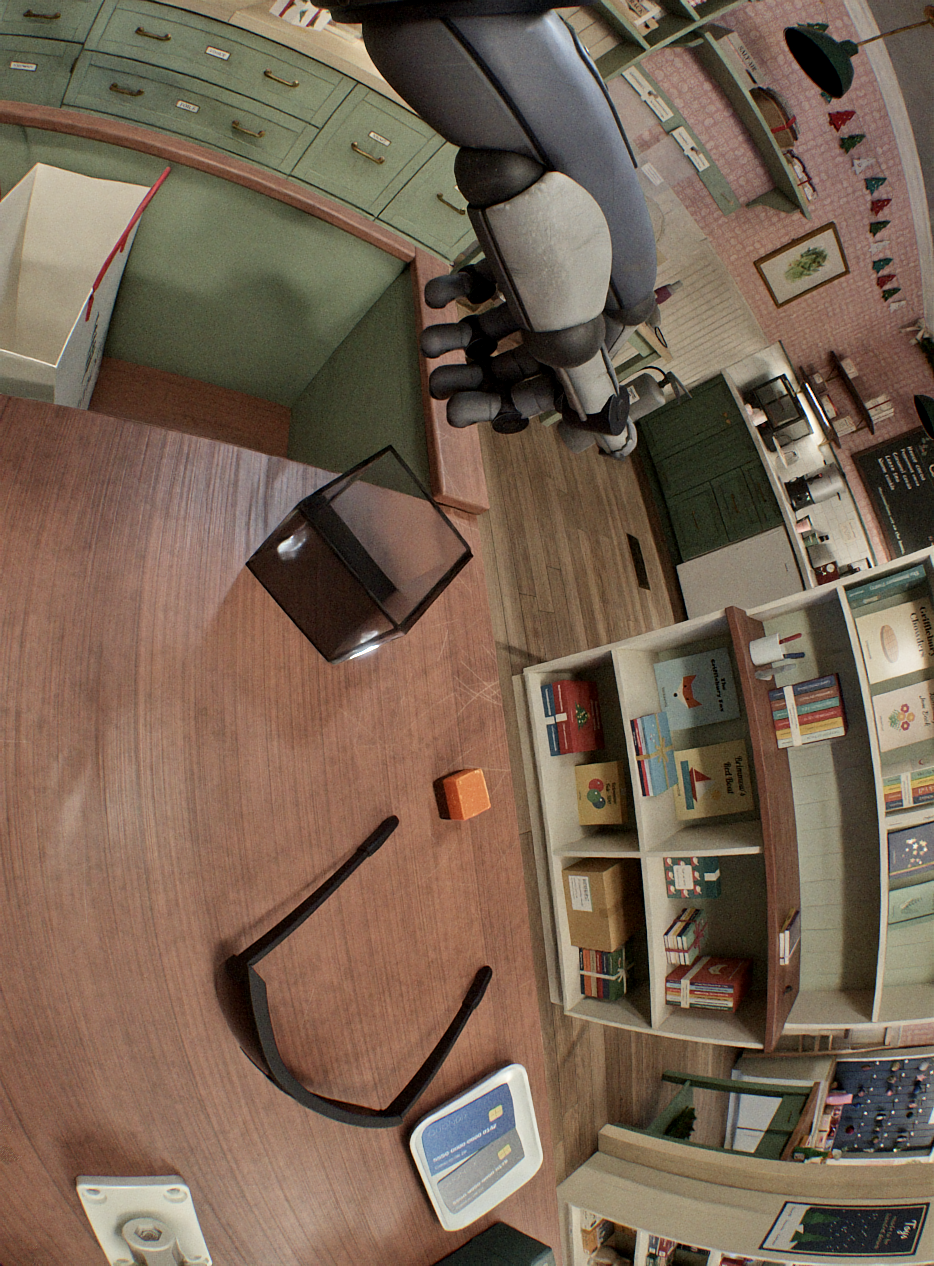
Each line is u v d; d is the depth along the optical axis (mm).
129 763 188
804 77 838
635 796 1309
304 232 415
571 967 1384
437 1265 129
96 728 182
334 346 597
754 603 2711
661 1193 862
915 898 808
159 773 197
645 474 3432
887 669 1000
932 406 1817
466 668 355
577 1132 1232
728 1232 522
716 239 1865
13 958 114
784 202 1456
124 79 534
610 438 153
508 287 98
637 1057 1604
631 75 1022
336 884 213
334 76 741
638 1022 1135
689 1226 625
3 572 165
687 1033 998
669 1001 1123
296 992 199
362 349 538
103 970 142
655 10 660
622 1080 1494
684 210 1713
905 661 970
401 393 450
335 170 1056
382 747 288
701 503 3038
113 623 201
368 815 267
